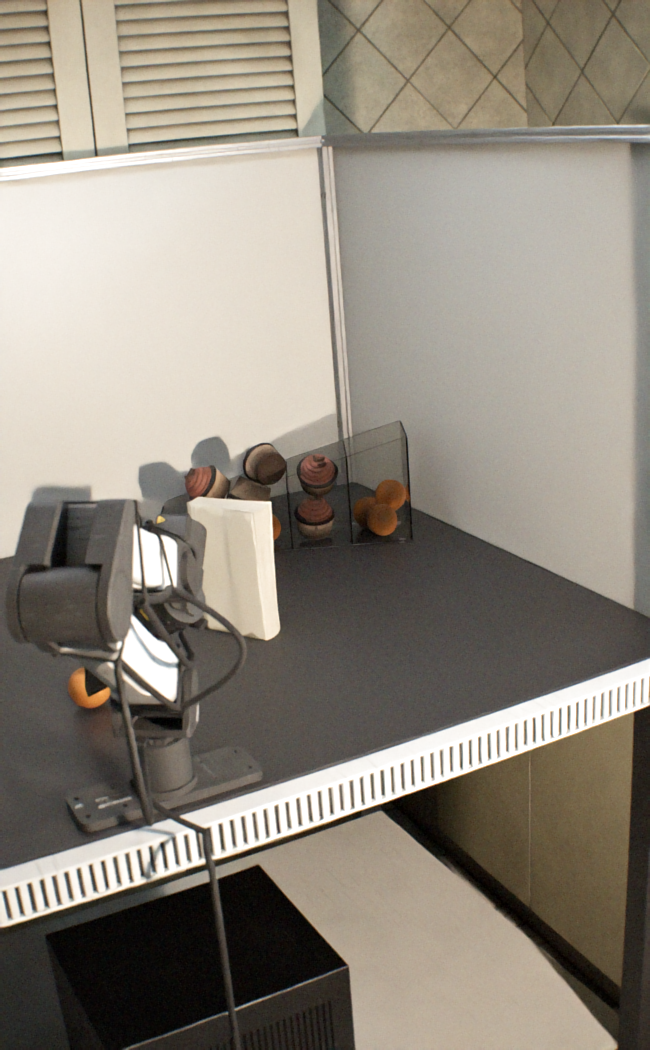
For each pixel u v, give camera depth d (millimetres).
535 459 1739
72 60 1926
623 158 1433
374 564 1848
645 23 2319
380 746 1320
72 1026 1724
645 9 2309
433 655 1528
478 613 1641
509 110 2725
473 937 2030
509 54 2687
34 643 1004
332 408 2223
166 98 2020
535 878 2252
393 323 2015
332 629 1630
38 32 1898
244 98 2072
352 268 2099
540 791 2176
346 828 2391
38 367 1956
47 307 1937
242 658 1154
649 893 1612
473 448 1880
